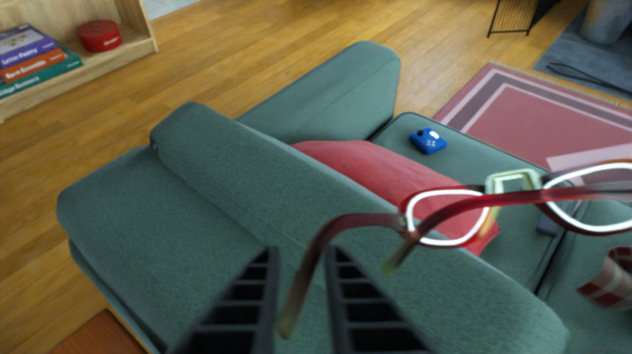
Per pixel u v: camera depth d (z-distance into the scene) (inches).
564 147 65.45
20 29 73.69
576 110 72.40
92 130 69.00
